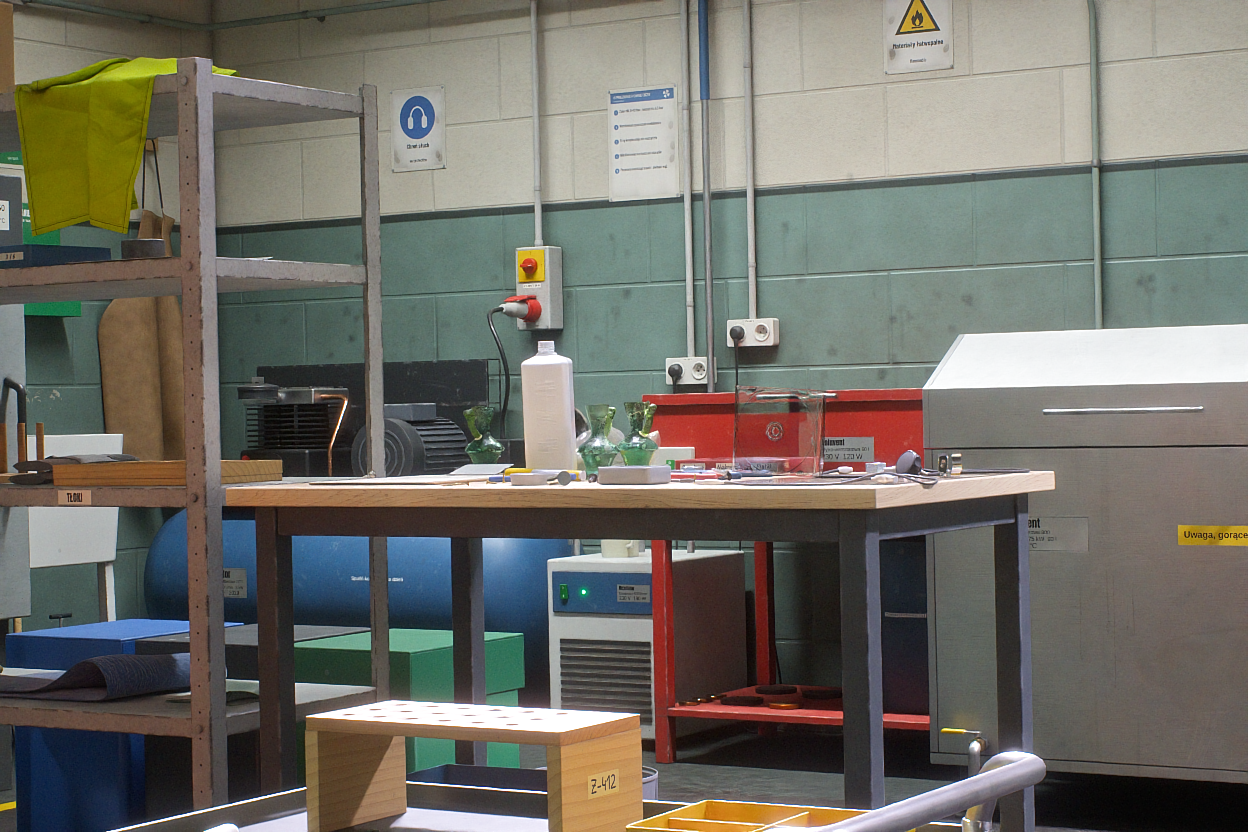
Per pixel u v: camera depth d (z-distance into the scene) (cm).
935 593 538.0
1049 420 523.5
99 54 748.9
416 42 750.0
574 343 721.7
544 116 726.0
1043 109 644.3
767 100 687.0
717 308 696.4
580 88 719.3
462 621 416.6
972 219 655.3
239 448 789.0
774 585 688.1
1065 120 641.2
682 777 606.7
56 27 733.8
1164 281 627.9
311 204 772.2
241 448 788.6
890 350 668.4
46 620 726.4
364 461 706.0
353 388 745.1
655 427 630.1
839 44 675.1
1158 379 512.2
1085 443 519.3
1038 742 525.9
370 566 416.3
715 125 695.8
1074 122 639.9
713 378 691.9
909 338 665.4
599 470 349.4
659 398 628.5
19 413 599.5
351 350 764.8
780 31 684.5
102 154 384.7
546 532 348.0
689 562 661.2
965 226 656.3
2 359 601.9
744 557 693.0
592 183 717.6
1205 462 505.8
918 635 608.5
